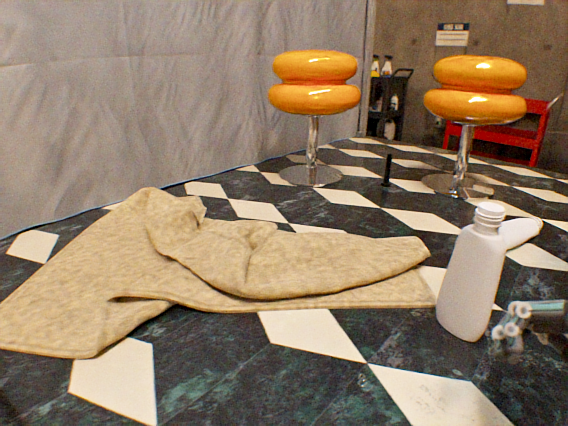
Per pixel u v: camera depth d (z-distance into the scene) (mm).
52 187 536
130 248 467
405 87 3305
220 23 684
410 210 599
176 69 648
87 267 422
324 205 619
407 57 3302
